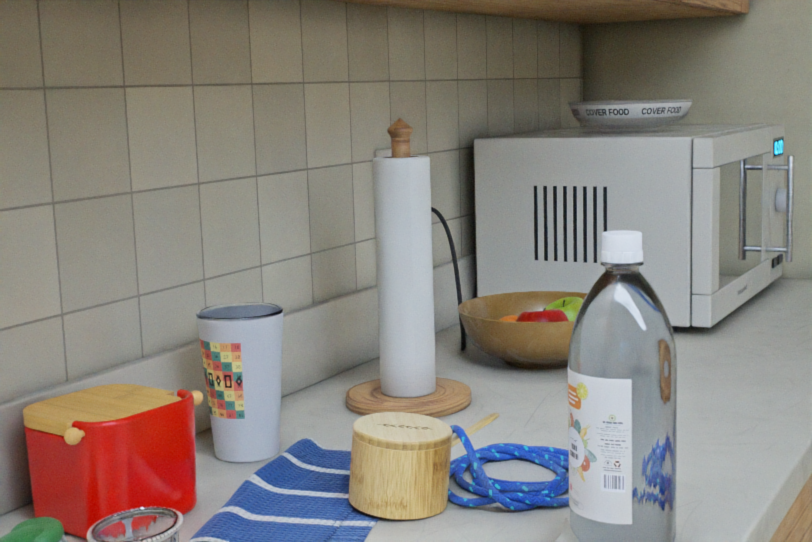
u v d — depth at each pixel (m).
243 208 1.369
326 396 1.438
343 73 1.545
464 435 1.028
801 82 2.126
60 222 1.118
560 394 1.414
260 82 1.386
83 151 1.140
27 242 1.083
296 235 1.467
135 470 0.987
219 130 1.323
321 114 1.503
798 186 2.156
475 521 1.009
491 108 1.950
